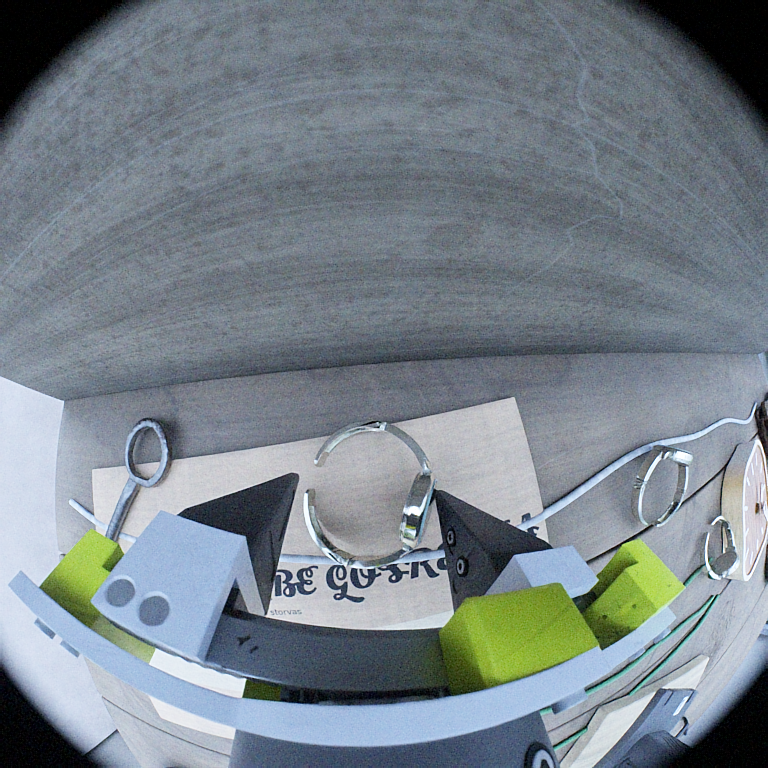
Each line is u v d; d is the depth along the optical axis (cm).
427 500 8.8
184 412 13.1
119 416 12.7
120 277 5.0
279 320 9.2
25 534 34.8
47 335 5.5
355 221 5.5
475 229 5.9
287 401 13.5
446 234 6.1
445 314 10.0
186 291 6.6
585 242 5.9
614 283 7.7
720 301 7.2
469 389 14.1
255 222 5.0
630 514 11.7
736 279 5.1
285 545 11.0
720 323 9.8
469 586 6.7
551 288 8.4
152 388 13.4
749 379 16.6
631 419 13.8
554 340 12.9
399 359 13.9
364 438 12.8
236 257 5.9
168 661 7.5
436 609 10.1
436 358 14.2
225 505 6.6
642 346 14.2
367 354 13.0
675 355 16.0
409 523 8.5
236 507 6.7
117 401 13.0
